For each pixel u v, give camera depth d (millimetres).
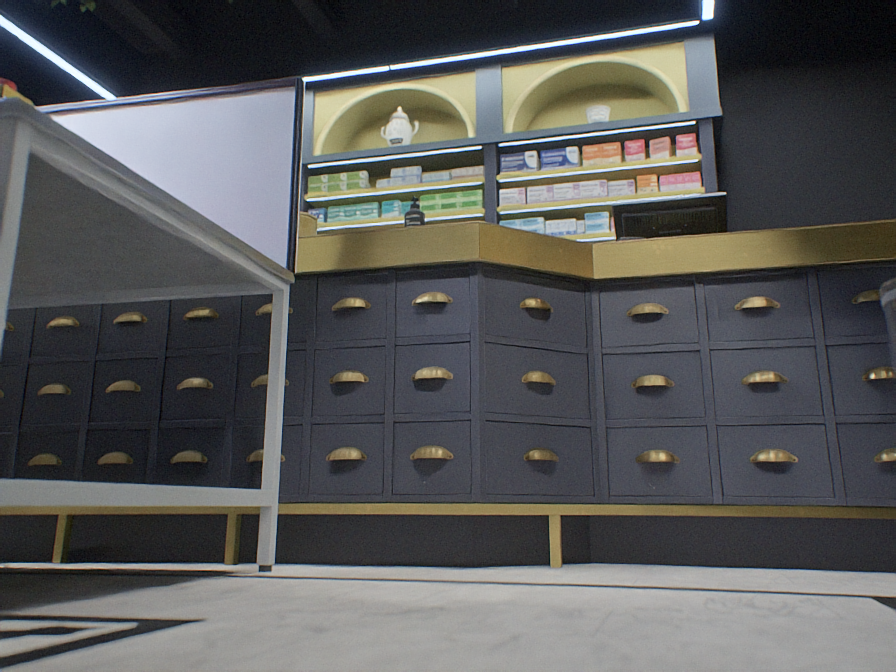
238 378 2531
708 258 2510
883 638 1117
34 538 2698
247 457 2454
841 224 2431
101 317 2724
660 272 2537
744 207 4661
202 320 2617
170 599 1515
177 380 2585
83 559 2632
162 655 947
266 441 2222
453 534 2344
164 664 894
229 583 1824
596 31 4647
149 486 1651
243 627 1160
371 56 5005
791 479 2329
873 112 4608
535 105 5033
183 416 2548
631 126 4601
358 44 5634
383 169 5189
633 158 4609
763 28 4899
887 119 4579
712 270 2495
